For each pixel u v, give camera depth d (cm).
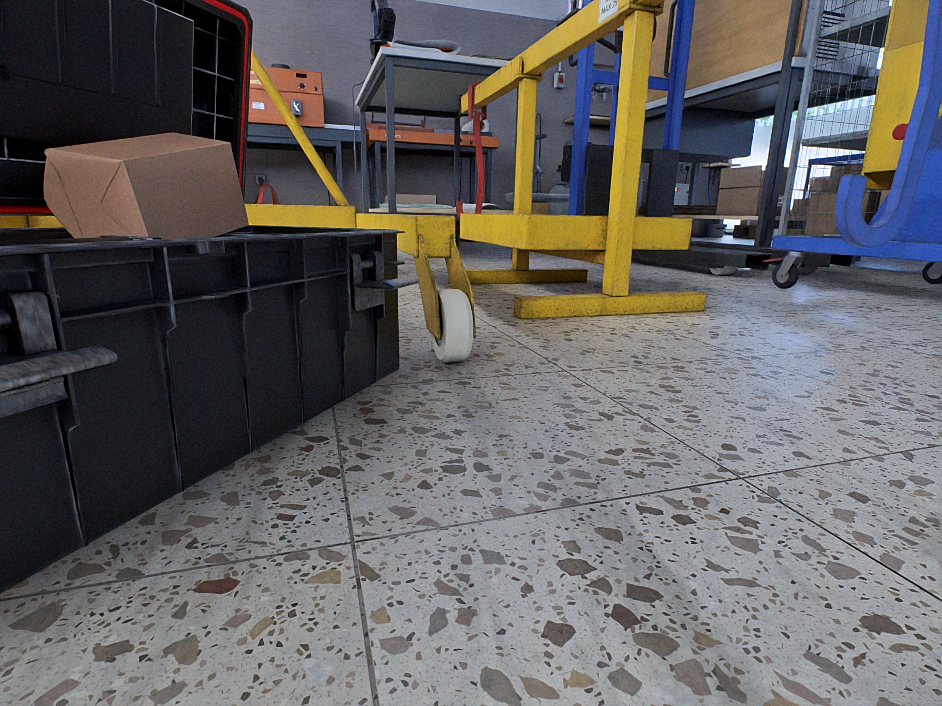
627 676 23.1
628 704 21.8
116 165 41.7
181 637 24.7
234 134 66.4
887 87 130.7
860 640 25.3
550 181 542.9
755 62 249.7
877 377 68.6
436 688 22.3
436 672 23.1
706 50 278.9
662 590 28.5
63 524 29.9
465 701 21.8
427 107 302.4
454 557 30.9
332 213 157.5
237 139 66.5
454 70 213.0
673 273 194.0
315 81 393.6
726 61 266.4
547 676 23.0
